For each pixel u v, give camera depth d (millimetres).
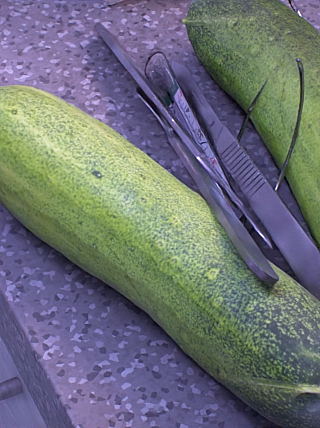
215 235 389
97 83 500
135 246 393
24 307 422
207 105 475
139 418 391
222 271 380
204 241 387
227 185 431
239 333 368
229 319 370
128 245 394
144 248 391
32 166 410
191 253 385
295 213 449
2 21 529
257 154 471
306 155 420
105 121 485
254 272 366
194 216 394
